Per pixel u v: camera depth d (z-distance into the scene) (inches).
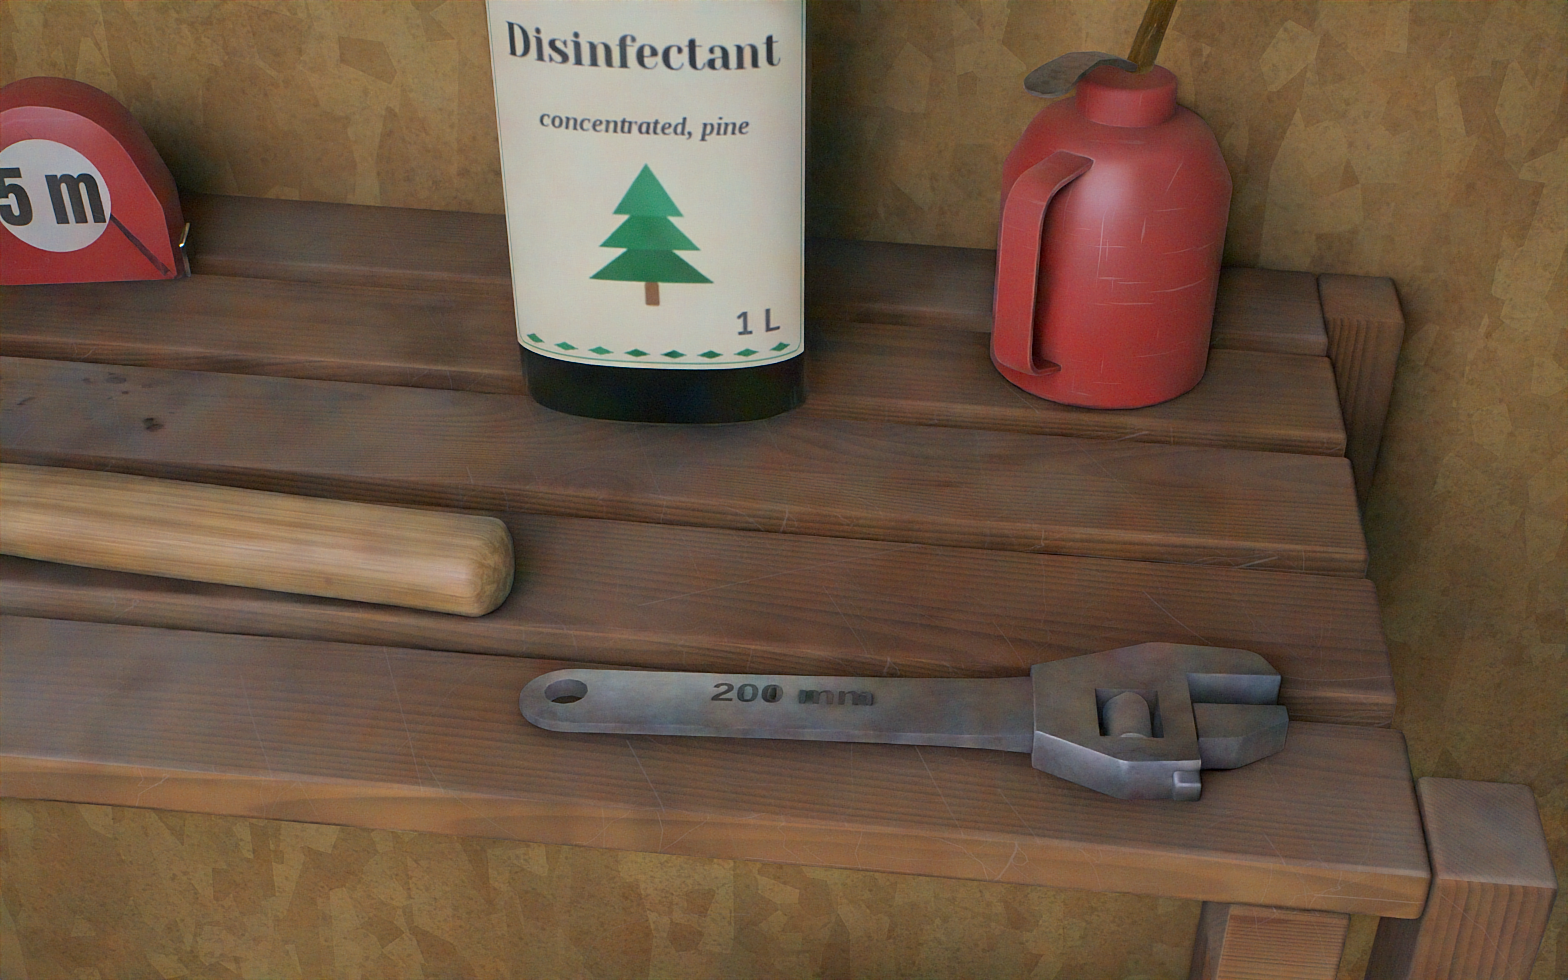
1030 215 24.40
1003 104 30.30
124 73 31.25
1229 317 29.30
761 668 22.08
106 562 22.05
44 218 27.85
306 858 41.80
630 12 22.23
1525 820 19.88
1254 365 28.03
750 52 22.67
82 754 19.85
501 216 31.32
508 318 28.33
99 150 27.40
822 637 22.05
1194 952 39.93
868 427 26.09
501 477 24.65
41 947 44.30
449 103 31.08
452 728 20.43
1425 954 19.76
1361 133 30.08
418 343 27.58
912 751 20.41
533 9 22.36
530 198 23.89
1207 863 19.27
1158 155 24.89
